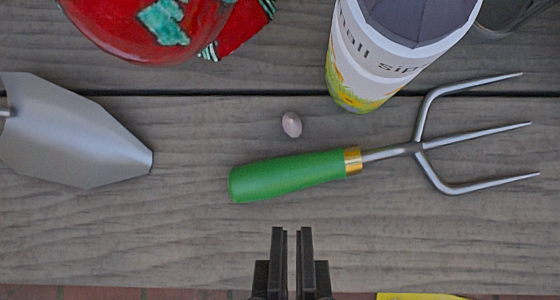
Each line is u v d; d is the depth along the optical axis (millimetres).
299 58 362
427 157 354
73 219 366
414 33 157
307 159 332
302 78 361
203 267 359
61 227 366
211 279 358
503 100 352
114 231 364
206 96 365
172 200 362
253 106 362
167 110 366
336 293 1160
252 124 362
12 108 369
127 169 363
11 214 369
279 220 358
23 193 369
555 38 352
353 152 330
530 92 359
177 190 363
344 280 353
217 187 361
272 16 359
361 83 240
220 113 363
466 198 351
